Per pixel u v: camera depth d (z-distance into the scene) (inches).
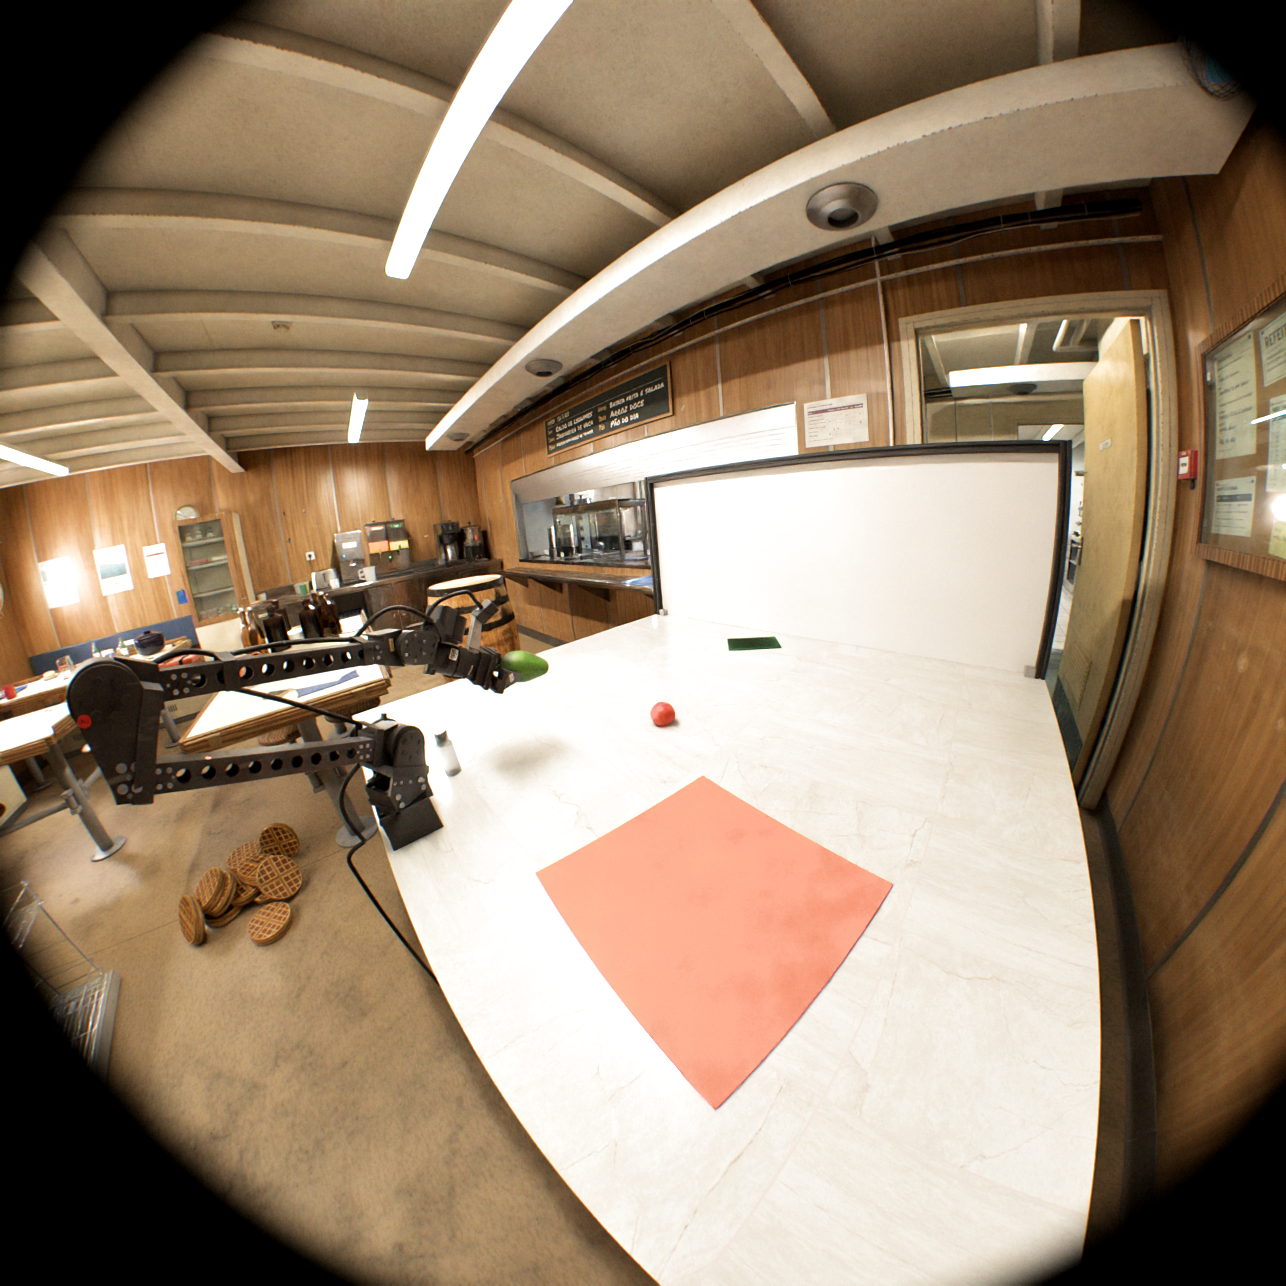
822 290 54.47
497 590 98.12
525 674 27.91
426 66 14.14
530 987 11.51
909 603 42.57
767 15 13.83
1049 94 10.64
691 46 17.17
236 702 35.90
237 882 31.14
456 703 37.85
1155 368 28.23
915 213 27.80
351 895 37.60
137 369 25.64
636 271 41.25
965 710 30.13
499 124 20.51
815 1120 6.62
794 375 62.57
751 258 39.14
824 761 26.20
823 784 23.79
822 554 48.58
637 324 56.14
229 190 16.09
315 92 11.85
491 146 25.76
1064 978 8.62
